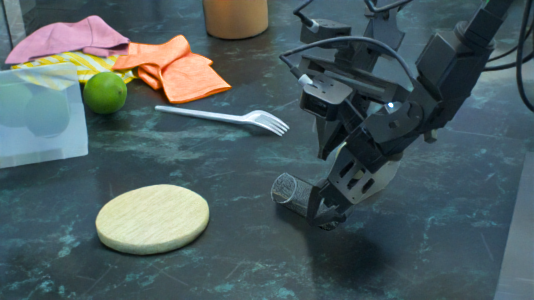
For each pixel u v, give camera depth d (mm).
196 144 1450
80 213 1304
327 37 1168
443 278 1127
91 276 1177
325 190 1118
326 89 1148
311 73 1280
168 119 1528
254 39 1787
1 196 1357
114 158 1430
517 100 1504
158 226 1233
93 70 1657
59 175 1397
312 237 1217
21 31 2079
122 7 1981
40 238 1257
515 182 1298
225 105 1558
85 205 1321
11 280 1181
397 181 1320
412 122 1080
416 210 1255
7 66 1755
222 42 1785
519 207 1177
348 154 1152
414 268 1147
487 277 1123
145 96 1607
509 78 1573
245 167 1381
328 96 1137
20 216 1307
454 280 1122
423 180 1318
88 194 1345
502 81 1566
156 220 1245
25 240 1256
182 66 1668
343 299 1105
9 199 1348
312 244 1204
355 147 1149
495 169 1330
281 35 1795
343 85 1161
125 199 1295
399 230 1218
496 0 997
